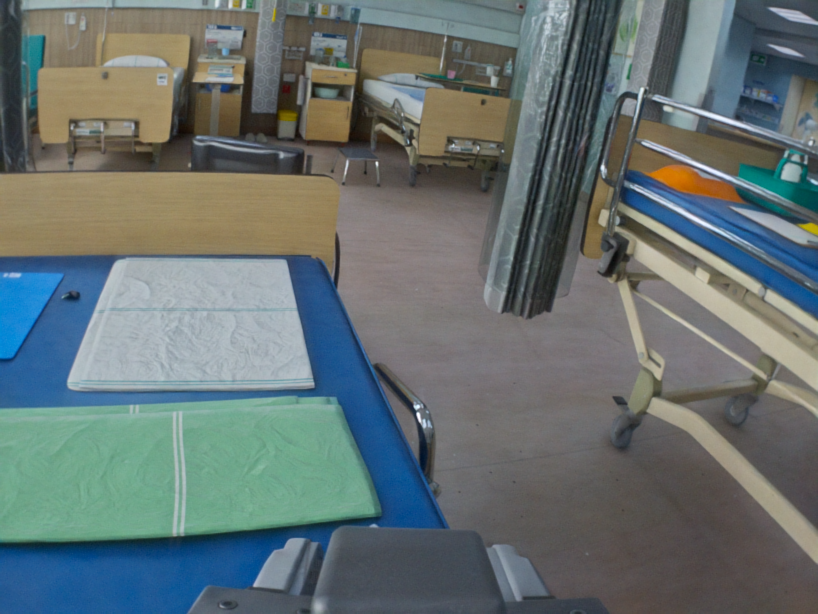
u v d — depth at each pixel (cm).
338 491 65.2
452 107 432.7
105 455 62.8
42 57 440.0
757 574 149.4
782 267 119.8
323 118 574.8
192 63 550.0
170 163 463.8
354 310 271.1
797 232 143.9
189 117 575.5
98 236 120.5
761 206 174.5
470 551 10.5
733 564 153.3
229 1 528.3
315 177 131.0
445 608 8.4
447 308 287.8
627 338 287.7
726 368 273.3
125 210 120.1
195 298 102.7
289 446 70.8
